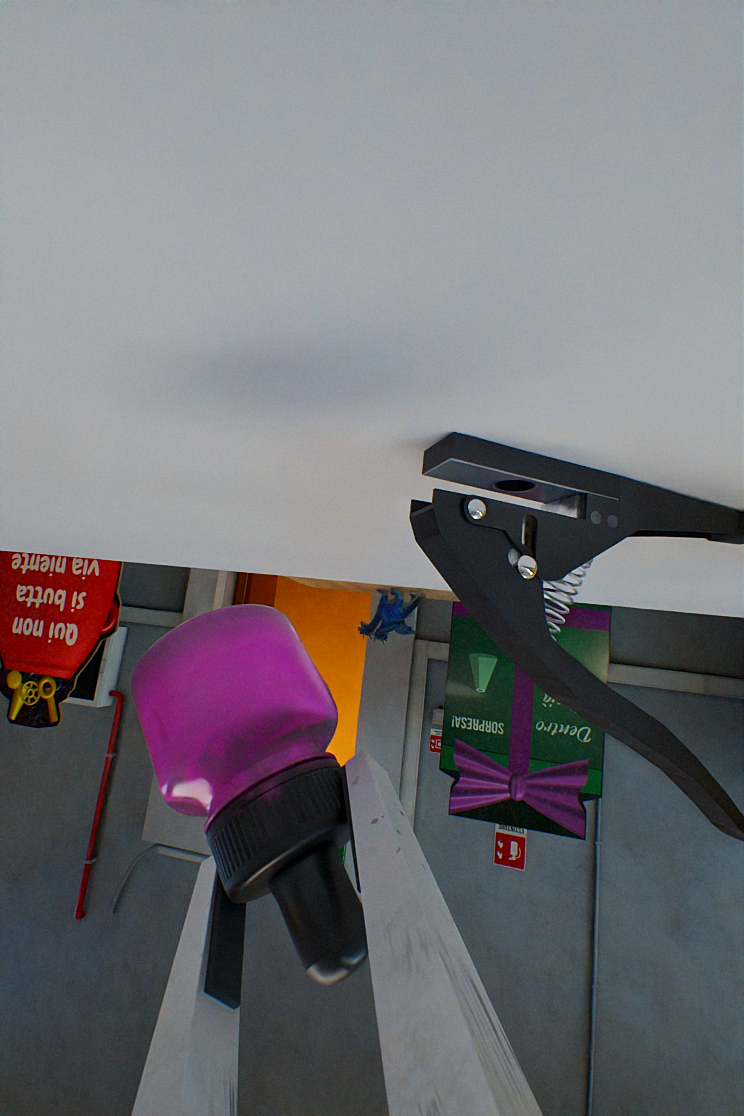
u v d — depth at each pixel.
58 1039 3.823
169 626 4.218
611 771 3.399
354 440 0.202
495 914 3.383
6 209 0.105
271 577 4.950
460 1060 0.070
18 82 0.079
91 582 3.529
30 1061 3.835
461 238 0.098
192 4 0.067
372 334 0.132
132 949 3.835
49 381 0.183
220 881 0.128
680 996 3.102
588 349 0.128
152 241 0.109
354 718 6.065
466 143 0.080
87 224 0.107
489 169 0.084
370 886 0.100
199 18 0.068
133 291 0.126
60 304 0.136
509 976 3.303
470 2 0.063
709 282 0.103
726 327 0.115
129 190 0.097
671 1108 3.006
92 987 3.844
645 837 3.291
